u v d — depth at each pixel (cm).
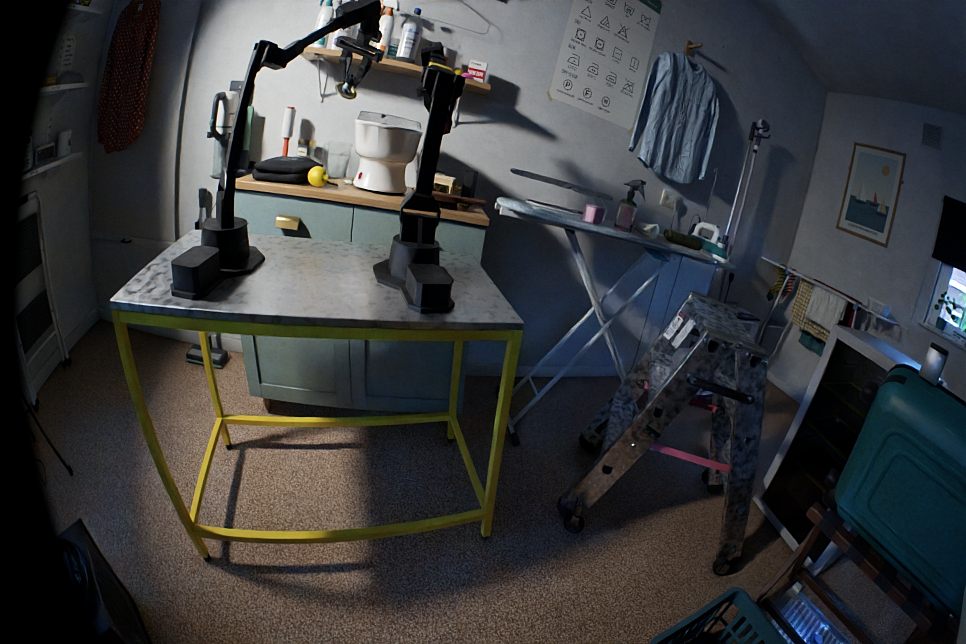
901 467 42.7
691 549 110.7
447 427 135.3
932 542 34.1
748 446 93.0
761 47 193.1
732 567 104.3
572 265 183.0
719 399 132.0
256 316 42.1
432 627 63.2
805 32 181.2
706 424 196.6
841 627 74.9
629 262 199.4
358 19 62.5
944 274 158.8
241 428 81.5
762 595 83.6
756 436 91.5
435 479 109.2
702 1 163.5
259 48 41.1
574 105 154.7
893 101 185.7
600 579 92.9
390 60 99.2
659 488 138.8
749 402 89.6
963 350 136.5
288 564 56.2
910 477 40.6
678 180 183.9
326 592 56.6
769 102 211.7
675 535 116.0
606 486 105.1
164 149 63.4
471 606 73.1
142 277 28.4
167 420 57.6
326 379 102.5
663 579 96.8
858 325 217.3
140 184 57.8
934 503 34.8
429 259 76.0
